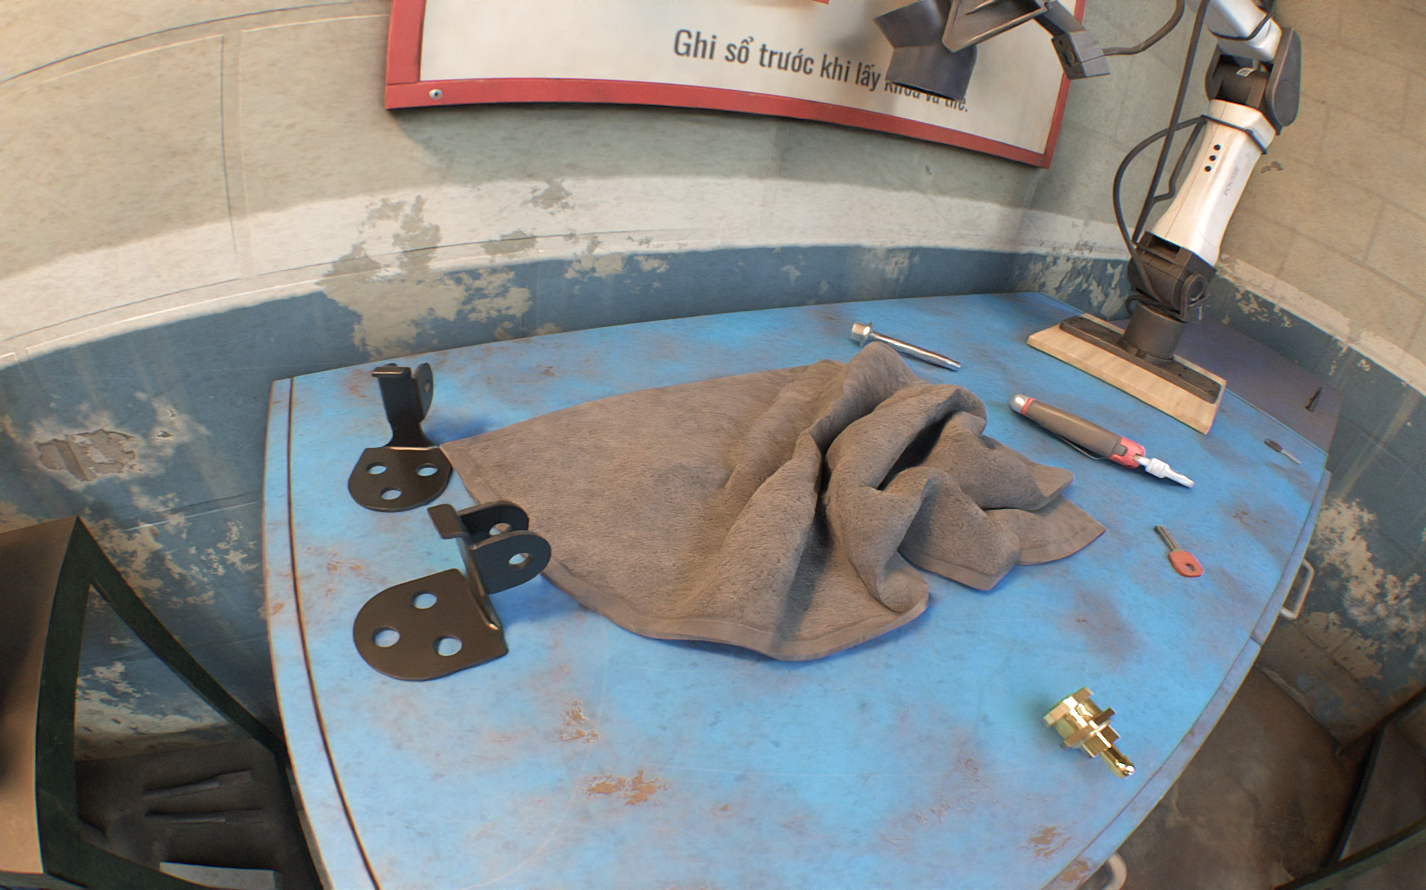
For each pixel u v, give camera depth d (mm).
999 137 549
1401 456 779
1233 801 802
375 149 315
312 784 145
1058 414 388
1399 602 771
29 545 241
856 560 248
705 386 403
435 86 295
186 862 325
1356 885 355
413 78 285
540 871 137
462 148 345
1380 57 494
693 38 351
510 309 442
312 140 289
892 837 157
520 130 356
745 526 250
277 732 589
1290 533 322
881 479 264
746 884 140
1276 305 1025
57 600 220
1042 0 279
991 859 146
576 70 333
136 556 370
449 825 146
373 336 397
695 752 185
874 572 244
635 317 504
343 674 188
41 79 146
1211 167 405
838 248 564
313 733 163
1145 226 873
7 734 129
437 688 193
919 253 624
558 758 176
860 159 506
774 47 381
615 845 150
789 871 145
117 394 300
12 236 191
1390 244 698
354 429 325
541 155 376
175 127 230
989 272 710
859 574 251
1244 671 232
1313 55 655
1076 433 379
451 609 223
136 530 359
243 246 305
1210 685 208
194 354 324
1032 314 670
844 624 233
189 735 509
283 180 294
